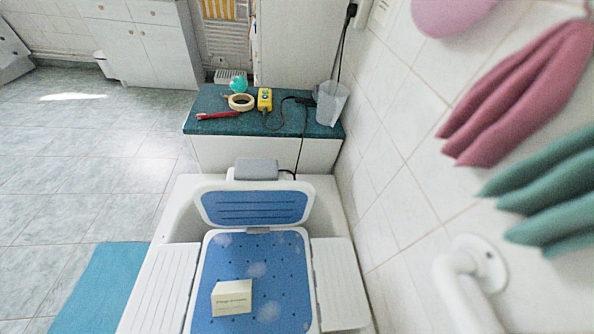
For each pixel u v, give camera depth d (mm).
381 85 571
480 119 259
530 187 207
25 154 1502
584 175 180
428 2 315
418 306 422
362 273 663
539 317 238
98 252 1118
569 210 181
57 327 907
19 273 1031
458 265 284
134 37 1840
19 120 1719
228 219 629
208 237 676
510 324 265
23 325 909
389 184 526
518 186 239
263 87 975
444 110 366
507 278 266
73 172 1445
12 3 1903
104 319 942
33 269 1047
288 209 610
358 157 708
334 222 781
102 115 1873
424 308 407
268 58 918
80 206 1289
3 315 924
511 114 228
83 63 2317
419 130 426
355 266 666
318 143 824
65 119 1786
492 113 252
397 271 490
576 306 210
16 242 1120
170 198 769
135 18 1737
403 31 482
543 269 234
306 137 794
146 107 2022
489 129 249
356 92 733
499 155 266
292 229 727
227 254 645
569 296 215
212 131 736
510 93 233
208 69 2477
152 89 2242
